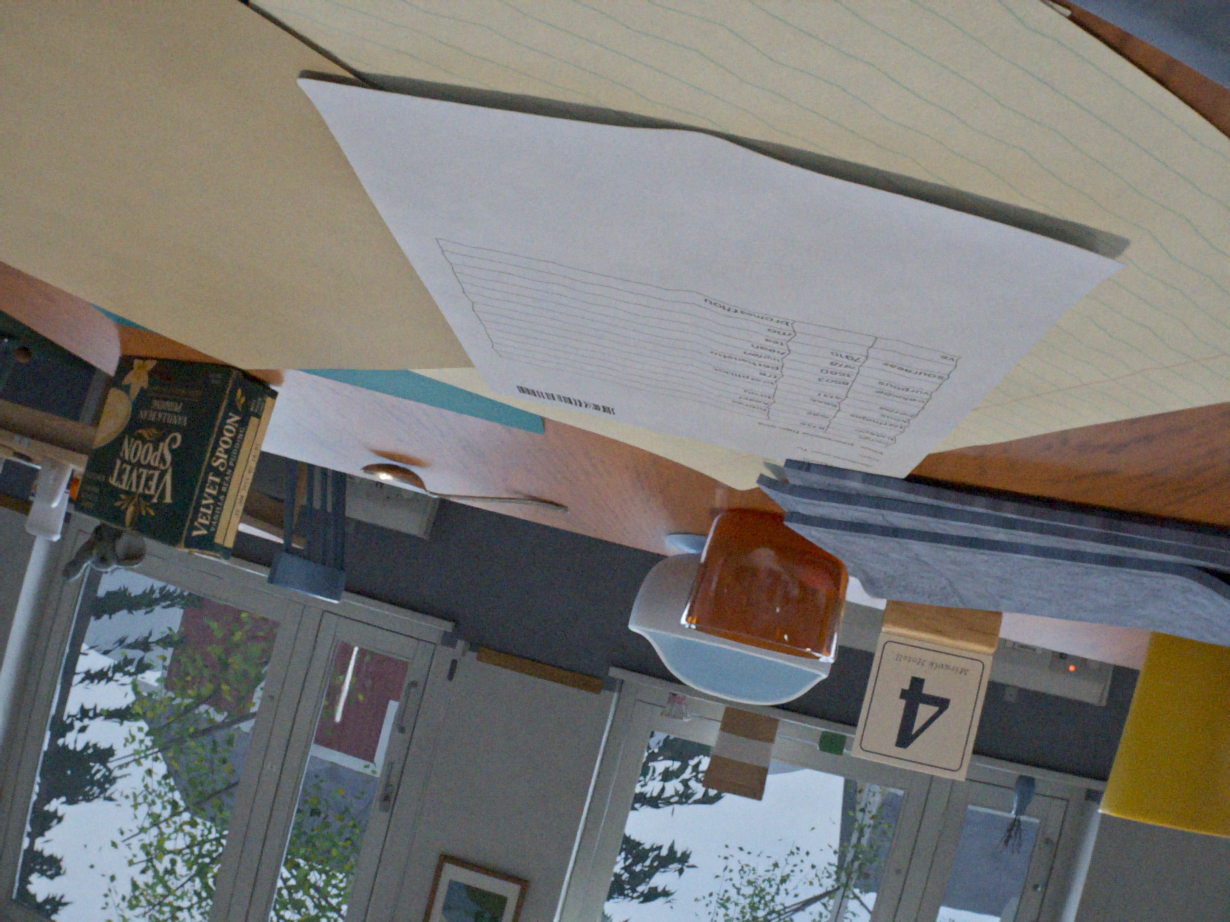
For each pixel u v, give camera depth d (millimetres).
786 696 640
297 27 157
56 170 250
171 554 3062
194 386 477
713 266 213
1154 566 310
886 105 141
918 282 194
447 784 2713
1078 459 275
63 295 413
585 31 143
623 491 521
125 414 502
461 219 222
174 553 3062
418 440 534
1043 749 2607
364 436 569
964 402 252
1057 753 2602
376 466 628
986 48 121
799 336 237
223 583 3034
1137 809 438
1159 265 159
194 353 464
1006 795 2737
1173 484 270
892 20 122
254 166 219
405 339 335
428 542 2851
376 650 2964
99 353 536
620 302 247
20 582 2926
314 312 331
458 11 144
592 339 283
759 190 175
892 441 304
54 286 400
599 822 2810
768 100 149
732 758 2699
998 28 116
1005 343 210
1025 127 135
